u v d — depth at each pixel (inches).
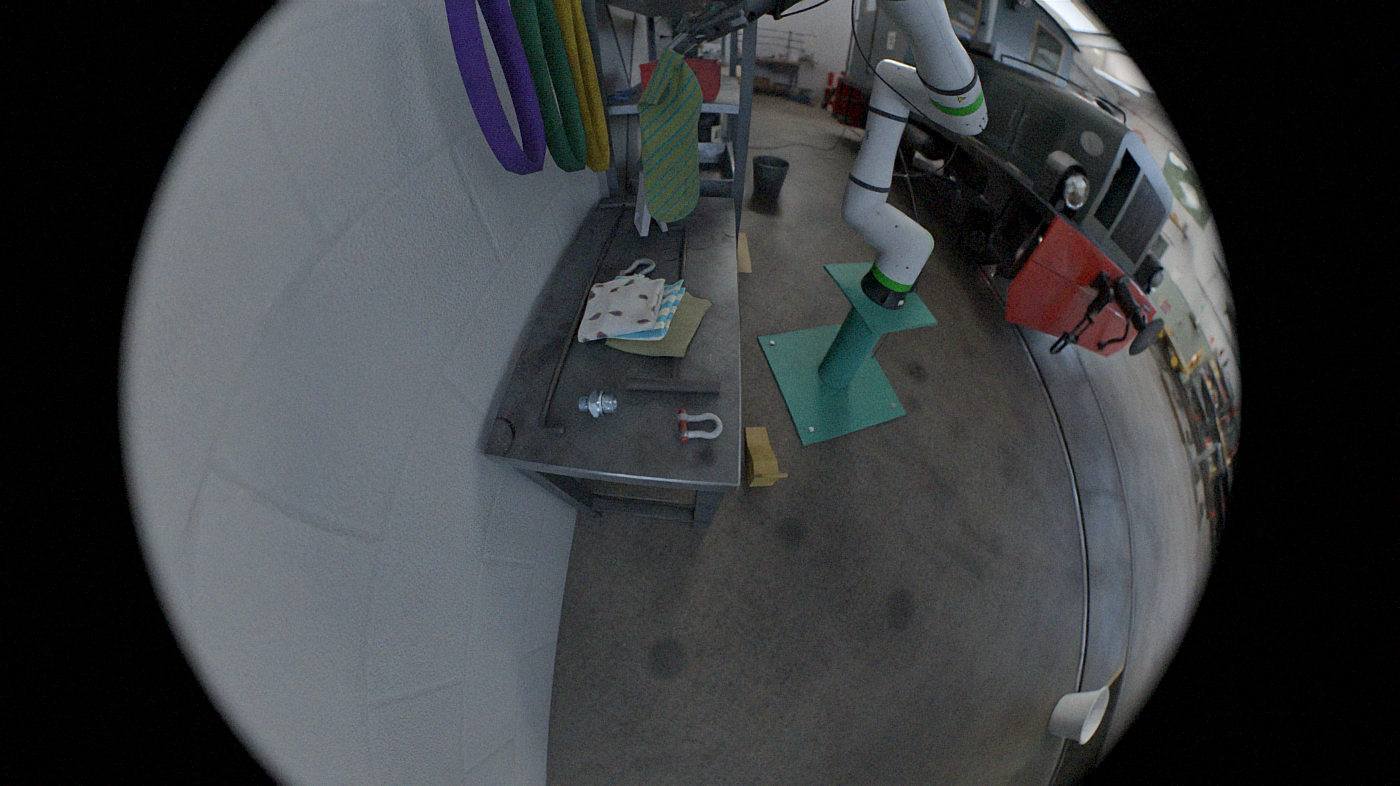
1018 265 40.72
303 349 7.00
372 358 10.85
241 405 4.16
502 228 19.82
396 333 12.22
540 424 19.29
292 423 6.58
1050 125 24.73
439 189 12.89
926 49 8.43
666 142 15.02
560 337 23.54
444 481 16.30
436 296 14.76
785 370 50.26
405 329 12.81
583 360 22.33
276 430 5.78
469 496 18.73
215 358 2.91
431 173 11.88
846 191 29.22
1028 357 52.20
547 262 27.63
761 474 34.87
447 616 14.64
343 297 8.69
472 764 10.80
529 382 21.51
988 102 42.02
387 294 11.24
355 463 9.87
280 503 5.57
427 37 6.68
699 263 27.61
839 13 124.86
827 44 154.85
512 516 24.29
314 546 6.84
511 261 21.84
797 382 49.06
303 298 6.64
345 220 7.75
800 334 54.11
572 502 31.70
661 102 12.16
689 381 20.22
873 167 24.52
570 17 13.36
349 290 8.95
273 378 5.64
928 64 9.68
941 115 14.43
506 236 20.53
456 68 9.89
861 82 87.73
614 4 20.72
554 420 19.94
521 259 23.19
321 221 6.54
